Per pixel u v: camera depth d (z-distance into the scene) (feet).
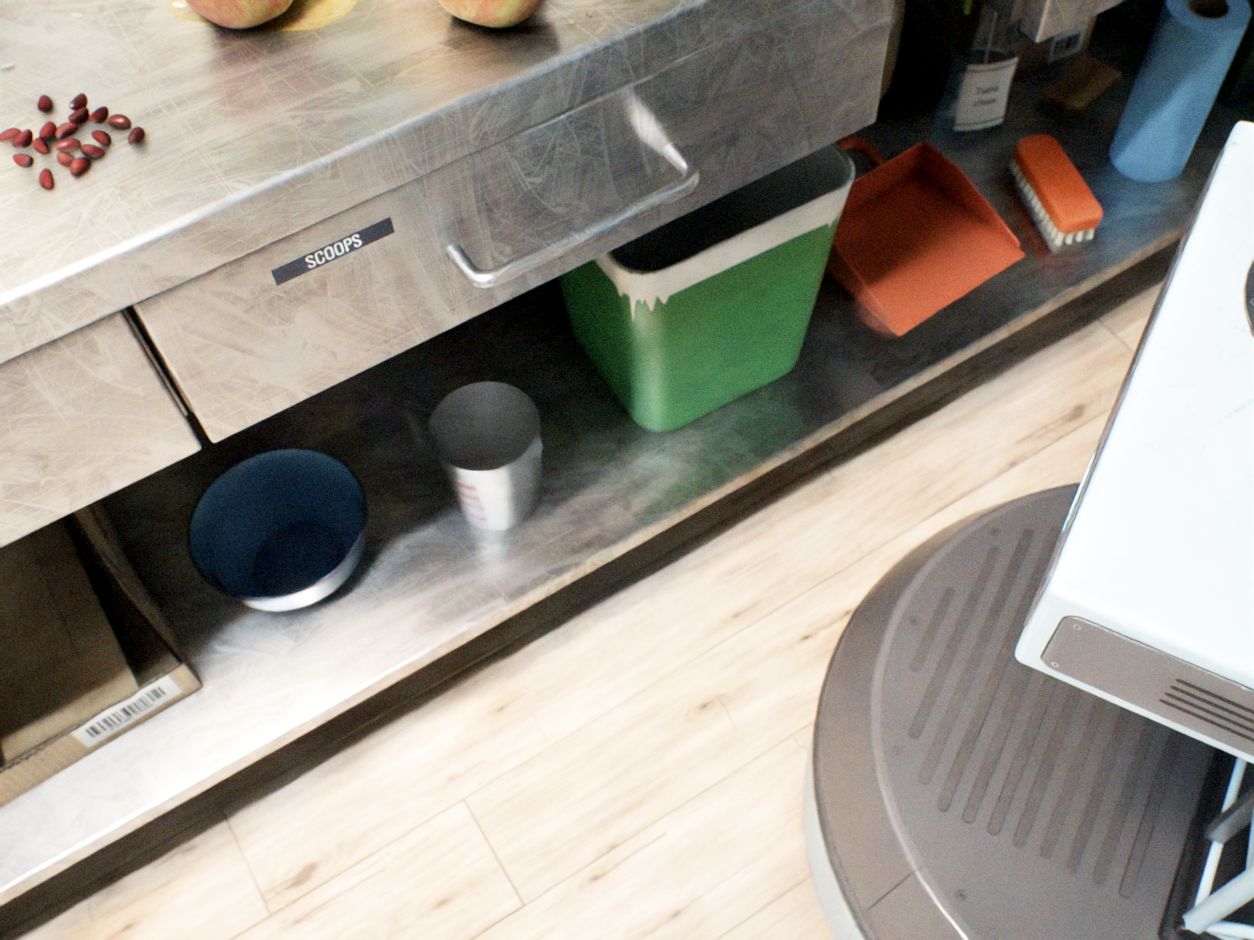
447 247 2.500
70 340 2.154
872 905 3.464
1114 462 1.961
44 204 2.117
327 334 2.491
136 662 3.926
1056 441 5.235
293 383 2.539
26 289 2.015
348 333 2.522
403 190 2.326
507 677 4.722
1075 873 3.286
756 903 4.233
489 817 4.426
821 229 3.792
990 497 5.091
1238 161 2.318
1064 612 1.869
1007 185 4.976
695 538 5.031
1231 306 2.127
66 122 2.198
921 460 5.203
